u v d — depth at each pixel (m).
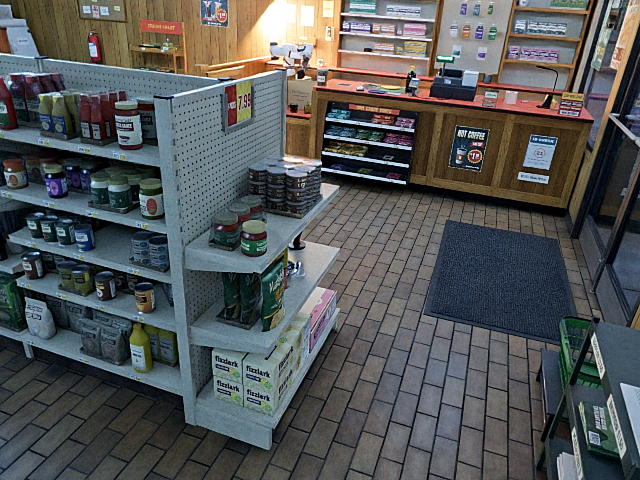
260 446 1.951
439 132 4.469
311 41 6.483
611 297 2.854
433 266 3.439
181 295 1.746
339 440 2.017
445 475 1.893
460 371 2.449
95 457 1.874
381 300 3.000
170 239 1.653
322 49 6.494
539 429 2.132
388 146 4.515
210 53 7.071
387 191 4.788
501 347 2.645
